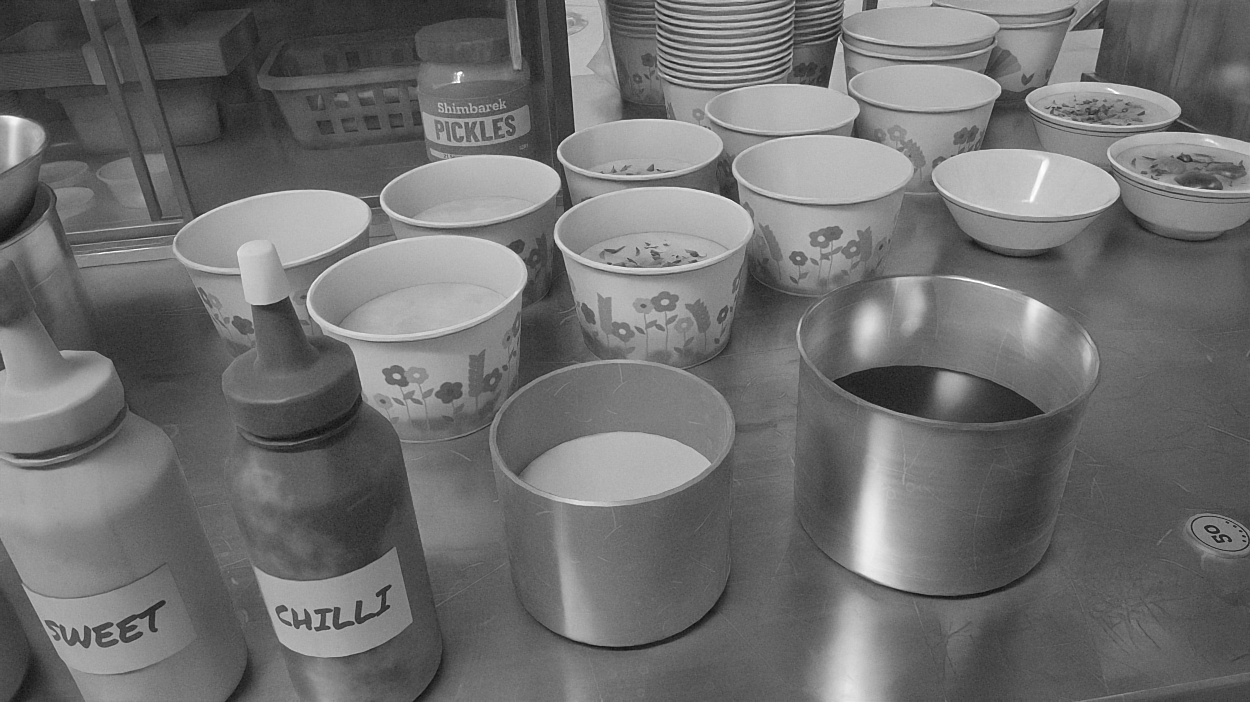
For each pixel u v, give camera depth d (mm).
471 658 414
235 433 563
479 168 714
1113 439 521
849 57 917
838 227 631
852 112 778
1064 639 409
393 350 502
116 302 709
